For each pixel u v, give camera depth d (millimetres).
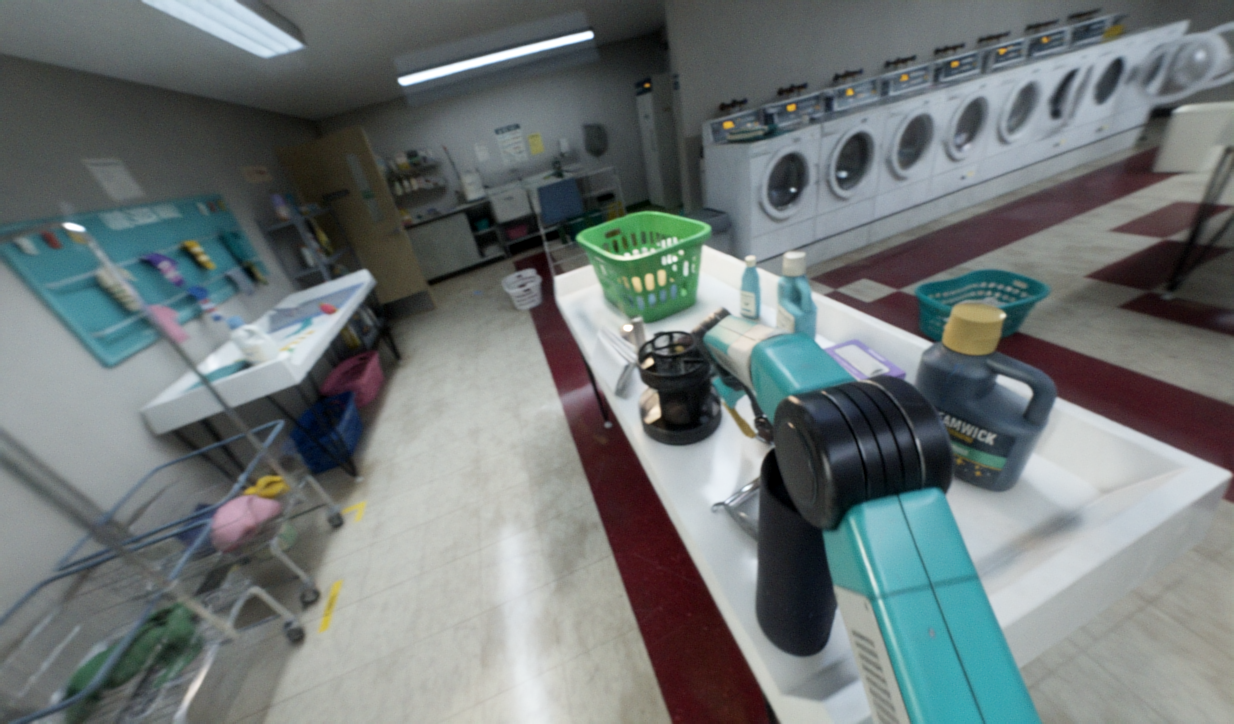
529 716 1222
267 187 3536
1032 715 208
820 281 3182
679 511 772
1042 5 4050
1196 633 999
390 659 1468
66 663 1313
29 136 1687
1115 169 3717
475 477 2214
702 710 1137
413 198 5912
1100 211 3073
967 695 215
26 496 1344
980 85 3165
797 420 290
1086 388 1723
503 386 2976
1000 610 453
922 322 2393
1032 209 3392
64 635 1331
